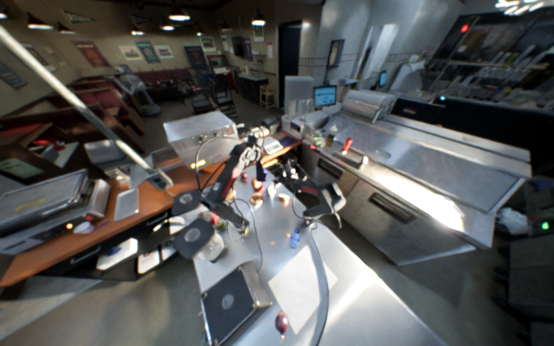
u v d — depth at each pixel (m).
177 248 0.521
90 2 3.634
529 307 0.997
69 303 1.250
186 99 6.063
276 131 1.732
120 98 3.382
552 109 2.064
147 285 1.334
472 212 0.855
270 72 4.463
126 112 3.479
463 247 0.811
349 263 0.679
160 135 3.616
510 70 2.273
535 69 3.972
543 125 2.087
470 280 1.313
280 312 0.540
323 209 0.544
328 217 1.817
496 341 1.045
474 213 0.849
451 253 0.876
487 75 2.400
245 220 0.700
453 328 1.096
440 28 4.297
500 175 0.867
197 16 5.372
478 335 1.068
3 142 1.539
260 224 0.836
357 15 3.344
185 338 1.086
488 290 1.258
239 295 0.450
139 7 3.455
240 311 0.423
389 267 1.401
